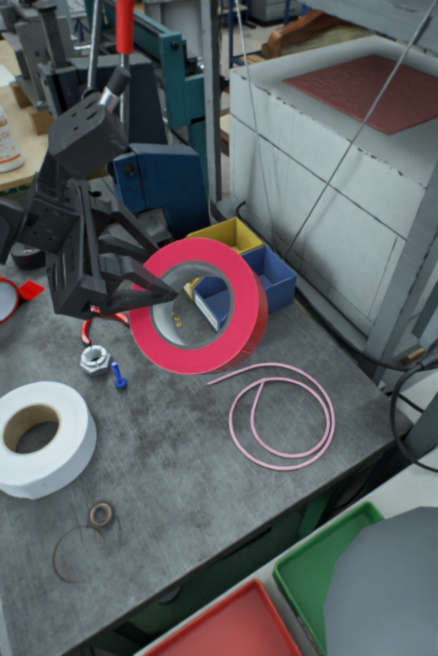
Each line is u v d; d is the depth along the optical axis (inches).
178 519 22.49
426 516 10.24
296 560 21.04
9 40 44.07
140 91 34.08
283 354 29.35
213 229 34.22
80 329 31.09
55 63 30.55
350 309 31.60
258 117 32.09
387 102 28.41
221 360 15.04
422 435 24.38
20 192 47.42
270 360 29.04
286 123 29.52
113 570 20.99
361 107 27.98
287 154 30.94
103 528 22.26
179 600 41.94
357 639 8.86
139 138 36.59
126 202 30.95
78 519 22.56
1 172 41.46
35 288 33.90
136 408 26.81
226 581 42.92
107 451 24.99
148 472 24.14
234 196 40.50
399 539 9.76
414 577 8.76
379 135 25.59
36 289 33.82
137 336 16.07
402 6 18.16
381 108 27.84
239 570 43.54
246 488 23.48
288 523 46.38
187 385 27.85
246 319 14.97
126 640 29.65
